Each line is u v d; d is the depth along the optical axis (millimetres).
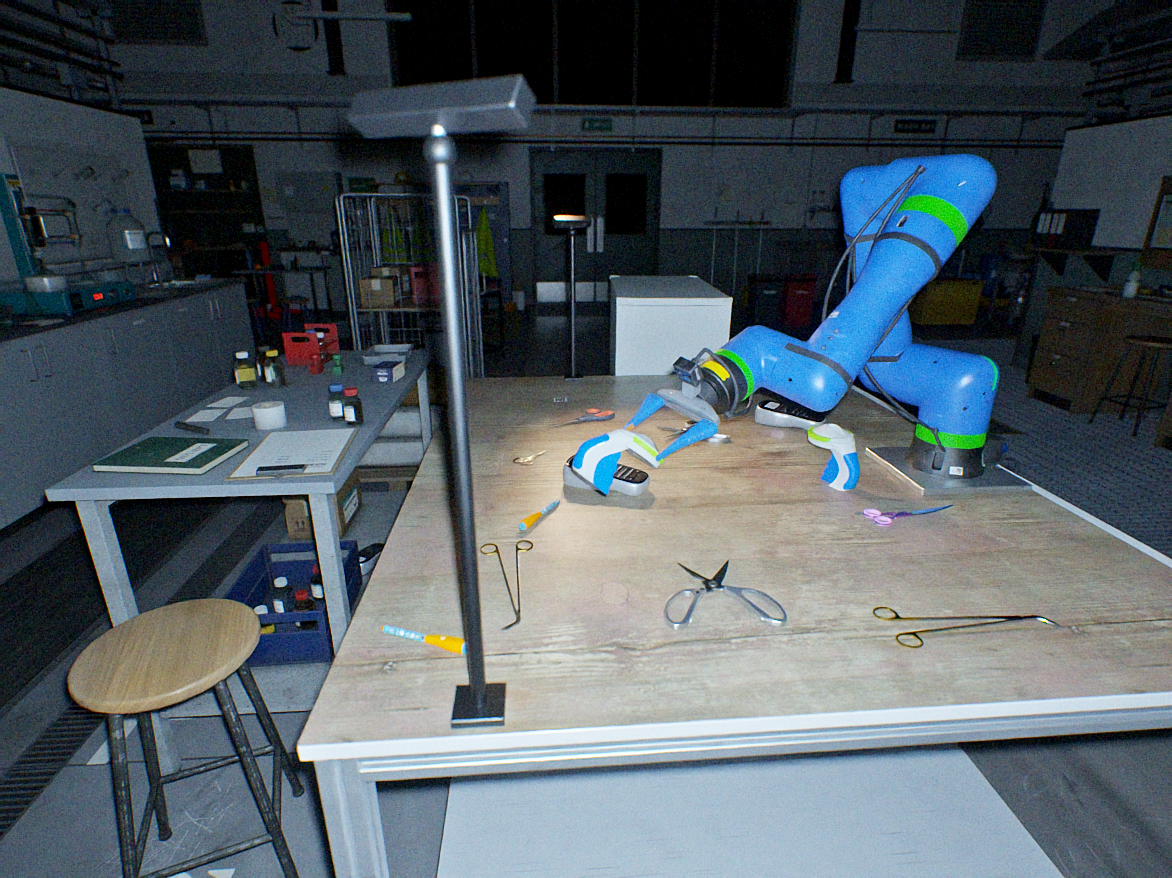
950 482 1312
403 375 2260
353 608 2018
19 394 2865
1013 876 1192
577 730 708
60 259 3954
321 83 8748
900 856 1229
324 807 729
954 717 748
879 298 1080
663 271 10003
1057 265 5462
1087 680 783
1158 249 4609
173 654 1206
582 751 741
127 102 8403
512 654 826
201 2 8371
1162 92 4707
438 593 957
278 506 3200
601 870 1202
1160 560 1057
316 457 1500
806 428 1654
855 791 1366
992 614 910
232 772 1688
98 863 1453
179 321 4141
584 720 720
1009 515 1206
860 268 1342
